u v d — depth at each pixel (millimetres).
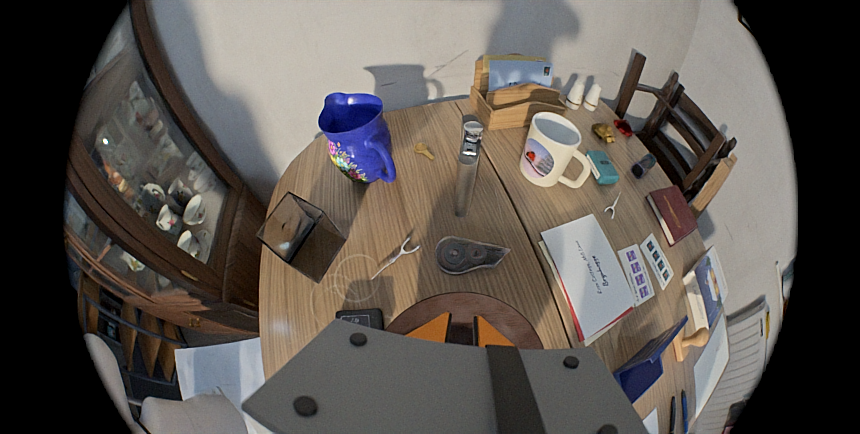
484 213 331
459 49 414
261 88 352
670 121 596
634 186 350
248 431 207
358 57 380
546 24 371
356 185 368
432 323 118
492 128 426
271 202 361
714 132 359
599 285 254
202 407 156
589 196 340
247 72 307
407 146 411
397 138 425
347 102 312
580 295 251
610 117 480
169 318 445
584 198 338
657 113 612
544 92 408
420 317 230
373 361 60
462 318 241
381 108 299
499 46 419
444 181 364
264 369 212
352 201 352
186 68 210
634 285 250
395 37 364
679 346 165
